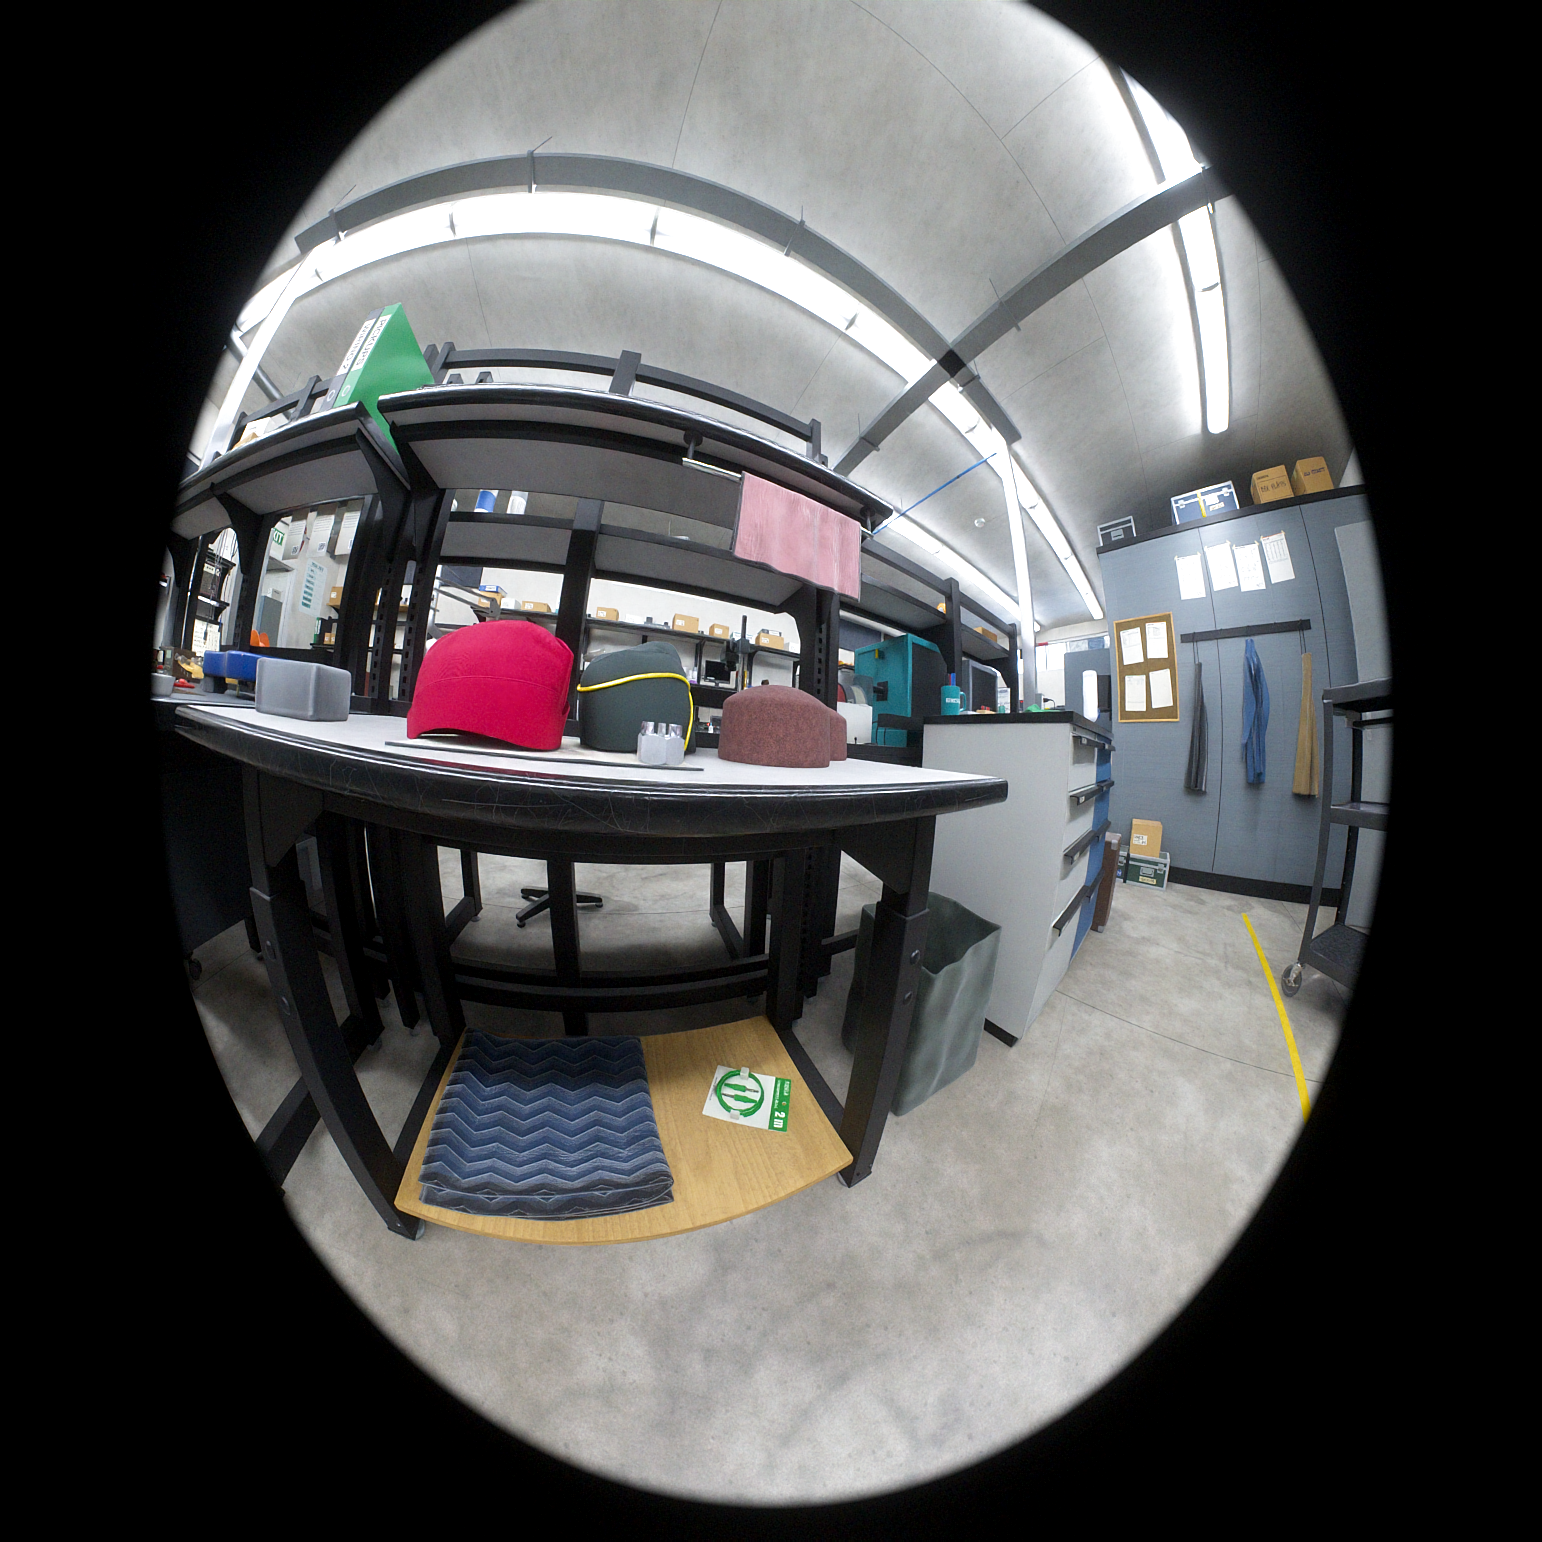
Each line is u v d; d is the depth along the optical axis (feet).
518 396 1.159
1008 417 4.899
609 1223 0.754
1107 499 5.991
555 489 2.015
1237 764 2.544
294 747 0.240
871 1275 0.729
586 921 4.322
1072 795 2.260
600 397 1.366
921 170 1.644
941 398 5.443
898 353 4.734
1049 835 2.340
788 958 2.568
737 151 1.757
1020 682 18.460
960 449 6.915
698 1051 2.145
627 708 1.284
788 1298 0.650
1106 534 6.220
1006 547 10.397
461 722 0.709
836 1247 0.936
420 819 0.602
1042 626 16.264
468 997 1.647
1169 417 2.622
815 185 2.220
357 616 1.362
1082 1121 1.117
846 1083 2.270
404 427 0.907
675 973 2.728
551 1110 1.216
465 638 0.782
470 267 1.975
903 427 6.796
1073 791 2.390
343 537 1.289
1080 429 4.611
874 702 5.356
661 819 0.706
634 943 4.114
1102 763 3.225
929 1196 1.143
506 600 9.673
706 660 13.412
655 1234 0.778
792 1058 2.226
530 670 0.873
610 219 2.316
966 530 10.209
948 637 4.609
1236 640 2.543
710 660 13.469
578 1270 0.548
